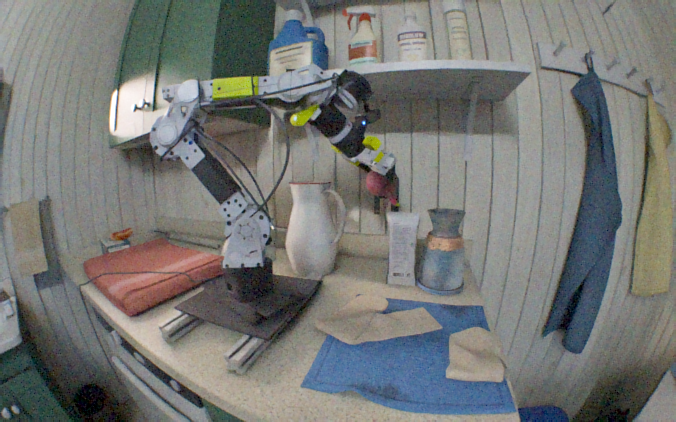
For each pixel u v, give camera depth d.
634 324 0.495
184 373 0.278
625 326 0.520
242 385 0.277
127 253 0.666
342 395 0.272
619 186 0.509
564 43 0.429
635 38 0.307
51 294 0.559
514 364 0.709
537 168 0.612
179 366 0.290
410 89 0.603
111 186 0.924
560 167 0.584
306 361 0.338
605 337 0.561
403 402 0.253
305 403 0.257
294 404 0.254
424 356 0.339
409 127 0.721
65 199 0.676
